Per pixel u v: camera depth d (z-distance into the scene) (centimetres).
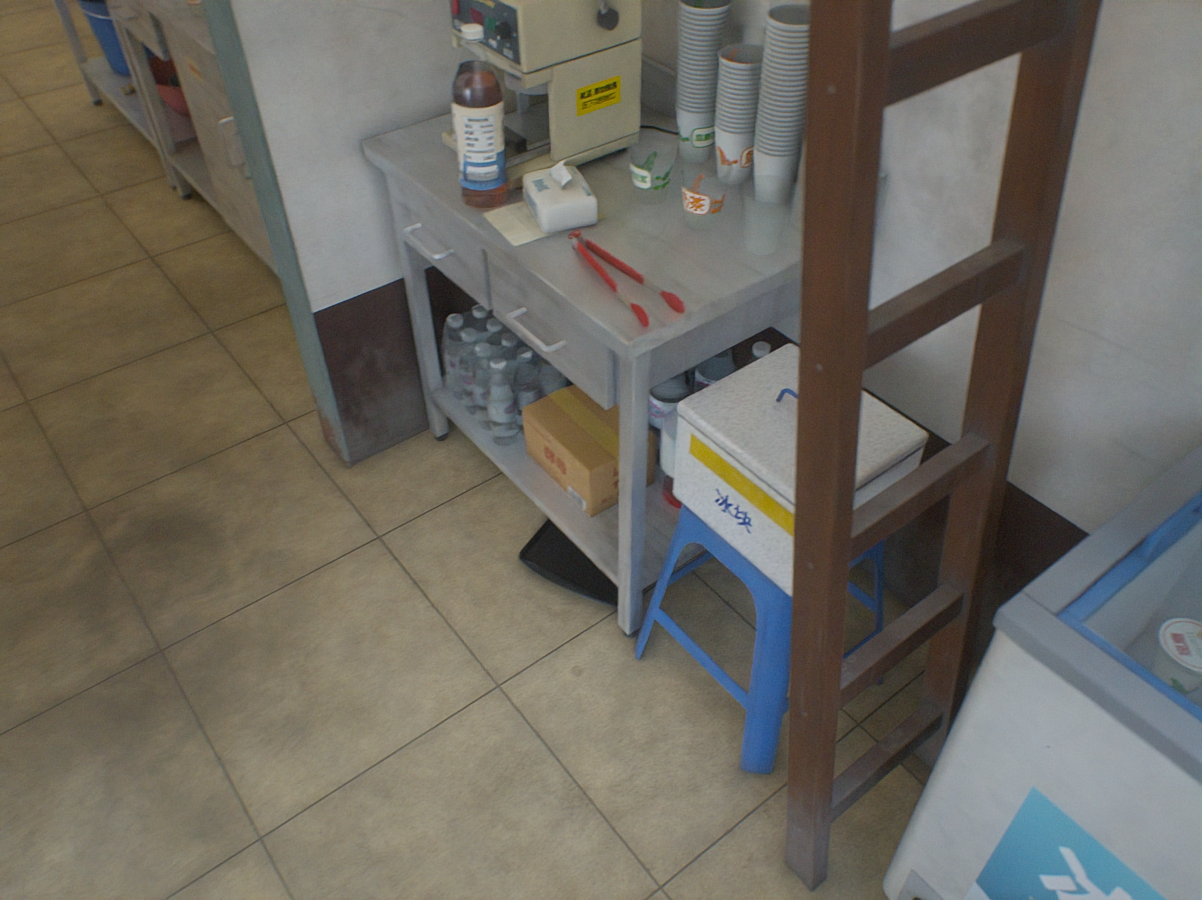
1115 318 141.0
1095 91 129.4
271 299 291.7
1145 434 145.2
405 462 240.4
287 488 234.1
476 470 238.2
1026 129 110.8
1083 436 154.0
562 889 164.8
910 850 145.4
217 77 237.5
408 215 192.3
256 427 250.1
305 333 215.0
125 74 367.5
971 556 147.6
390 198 200.7
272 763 181.9
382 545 220.7
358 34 180.9
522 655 198.9
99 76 368.9
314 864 168.2
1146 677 102.2
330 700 191.6
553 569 215.1
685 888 164.8
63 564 217.3
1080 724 105.8
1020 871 125.8
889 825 172.6
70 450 244.2
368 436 237.6
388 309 220.1
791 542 146.1
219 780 179.5
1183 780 97.8
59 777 180.3
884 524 125.8
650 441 200.7
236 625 204.8
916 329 110.0
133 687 194.0
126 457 242.2
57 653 200.1
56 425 251.0
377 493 232.7
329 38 177.9
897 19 148.5
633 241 164.5
